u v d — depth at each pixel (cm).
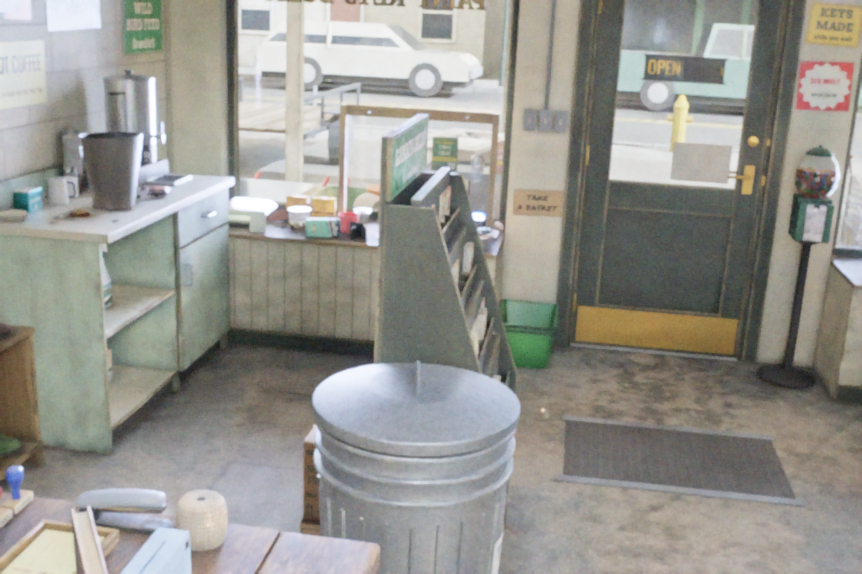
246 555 141.9
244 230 498.4
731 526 345.8
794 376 488.9
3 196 379.8
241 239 492.6
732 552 328.6
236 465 374.9
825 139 481.6
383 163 250.1
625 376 488.4
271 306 499.9
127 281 430.8
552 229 515.4
